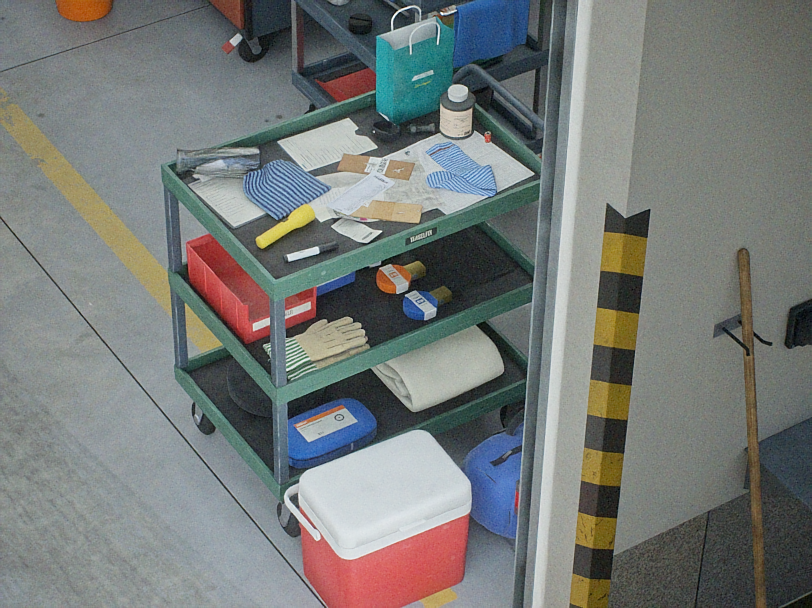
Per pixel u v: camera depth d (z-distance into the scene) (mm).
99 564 5820
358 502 5524
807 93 4603
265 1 7373
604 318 4707
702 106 4442
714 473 5216
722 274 4794
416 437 5703
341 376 5602
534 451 5253
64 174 7089
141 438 6180
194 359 6079
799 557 5649
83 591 5748
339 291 5839
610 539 5126
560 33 4506
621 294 4634
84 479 6056
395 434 5862
